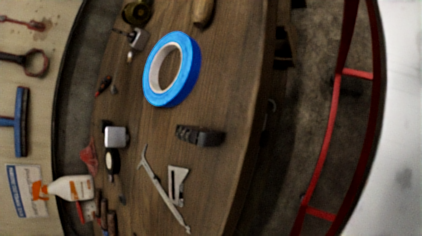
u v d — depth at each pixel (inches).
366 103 24.92
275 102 31.93
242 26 6.95
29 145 14.31
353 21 10.35
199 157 7.80
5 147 11.03
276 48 32.01
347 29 12.01
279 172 36.73
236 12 7.22
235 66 7.03
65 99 18.94
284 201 34.64
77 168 21.40
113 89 15.64
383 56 2.78
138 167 11.20
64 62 17.14
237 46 7.04
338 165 27.95
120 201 12.91
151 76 10.18
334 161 28.70
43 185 14.30
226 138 6.98
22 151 13.05
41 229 14.24
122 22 18.76
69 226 18.91
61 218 18.31
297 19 36.07
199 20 7.58
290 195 34.00
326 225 26.61
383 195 2.35
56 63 16.30
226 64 7.34
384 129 2.65
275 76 32.29
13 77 11.36
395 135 2.39
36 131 15.19
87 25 18.99
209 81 7.87
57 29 15.02
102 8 19.95
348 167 26.32
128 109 13.22
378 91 3.34
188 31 9.31
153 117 10.55
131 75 13.64
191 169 8.04
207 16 7.61
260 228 37.07
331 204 27.19
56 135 18.32
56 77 16.74
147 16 12.67
